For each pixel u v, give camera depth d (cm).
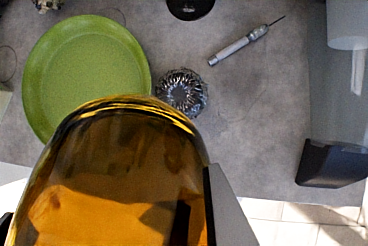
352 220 108.5
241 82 29.1
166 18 29.8
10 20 33.2
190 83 26.9
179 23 29.6
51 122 32.5
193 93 26.9
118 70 30.6
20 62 33.3
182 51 29.8
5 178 54.6
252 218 115.9
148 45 30.4
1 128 34.7
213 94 29.6
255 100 29.0
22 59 33.2
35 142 33.8
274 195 29.5
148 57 30.5
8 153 34.8
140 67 29.8
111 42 30.5
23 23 32.8
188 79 26.9
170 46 30.0
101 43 30.7
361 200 27.9
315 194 28.7
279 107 28.6
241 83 29.1
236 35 28.7
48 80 32.2
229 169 30.0
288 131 28.7
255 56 28.6
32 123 30.8
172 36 29.8
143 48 30.5
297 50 27.8
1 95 31.8
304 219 112.1
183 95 27.1
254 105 29.0
